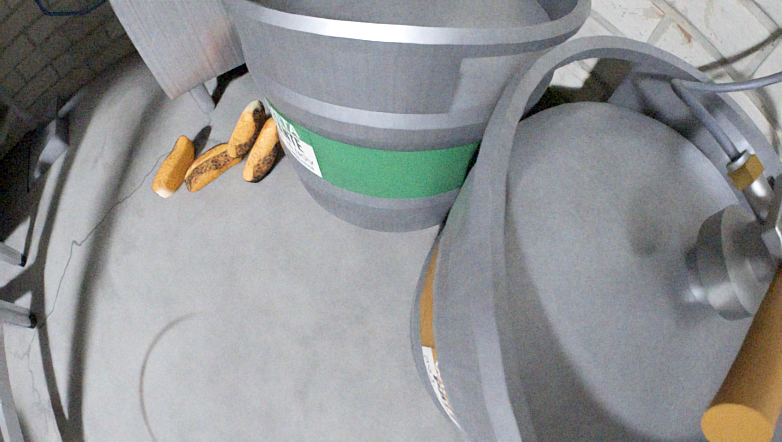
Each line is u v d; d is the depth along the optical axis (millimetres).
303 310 433
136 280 422
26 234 417
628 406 127
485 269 108
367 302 446
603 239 170
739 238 113
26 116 487
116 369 347
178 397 350
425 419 374
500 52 185
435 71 199
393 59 189
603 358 140
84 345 351
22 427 214
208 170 490
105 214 468
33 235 420
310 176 404
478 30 170
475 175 132
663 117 255
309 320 428
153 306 408
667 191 184
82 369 330
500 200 123
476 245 115
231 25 436
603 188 188
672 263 157
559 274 164
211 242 467
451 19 258
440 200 401
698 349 131
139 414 322
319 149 319
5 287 347
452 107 242
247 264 456
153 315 401
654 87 232
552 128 220
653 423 120
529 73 155
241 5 180
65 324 358
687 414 118
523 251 173
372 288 455
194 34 404
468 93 243
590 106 244
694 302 146
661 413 121
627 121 230
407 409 380
